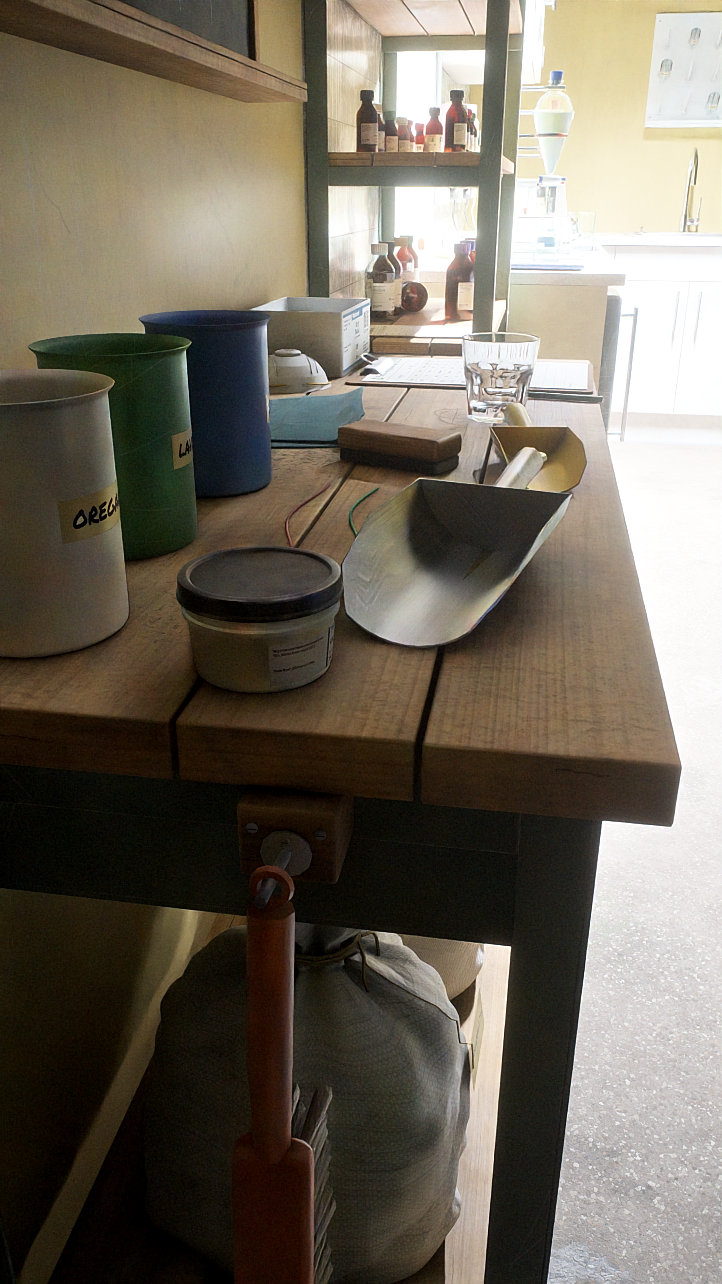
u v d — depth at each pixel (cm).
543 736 47.5
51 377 58.1
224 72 98.4
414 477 90.2
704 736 220.8
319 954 83.1
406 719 48.9
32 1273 94.5
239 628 49.3
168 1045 87.1
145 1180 99.0
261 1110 48.9
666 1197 119.6
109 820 60.5
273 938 46.2
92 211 90.9
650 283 443.8
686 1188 120.7
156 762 49.8
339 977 83.4
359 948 83.9
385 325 196.3
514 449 95.6
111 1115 111.6
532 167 483.1
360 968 84.8
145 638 57.6
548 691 51.7
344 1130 79.9
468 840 53.0
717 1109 131.1
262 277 147.3
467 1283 89.8
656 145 470.8
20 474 50.8
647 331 452.0
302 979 83.0
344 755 47.9
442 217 391.0
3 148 75.4
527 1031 56.6
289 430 106.0
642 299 447.0
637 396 463.9
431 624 59.3
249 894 61.0
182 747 49.3
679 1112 130.7
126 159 97.3
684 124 459.1
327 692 51.5
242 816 49.1
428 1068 82.4
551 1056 57.0
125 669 53.9
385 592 61.4
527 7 325.3
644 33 453.8
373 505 82.1
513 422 98.5
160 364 65.7
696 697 237.7
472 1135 103.9
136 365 64.6
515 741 47.0
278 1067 48.0
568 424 110.8
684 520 365.4
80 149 87.7
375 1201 81.2
